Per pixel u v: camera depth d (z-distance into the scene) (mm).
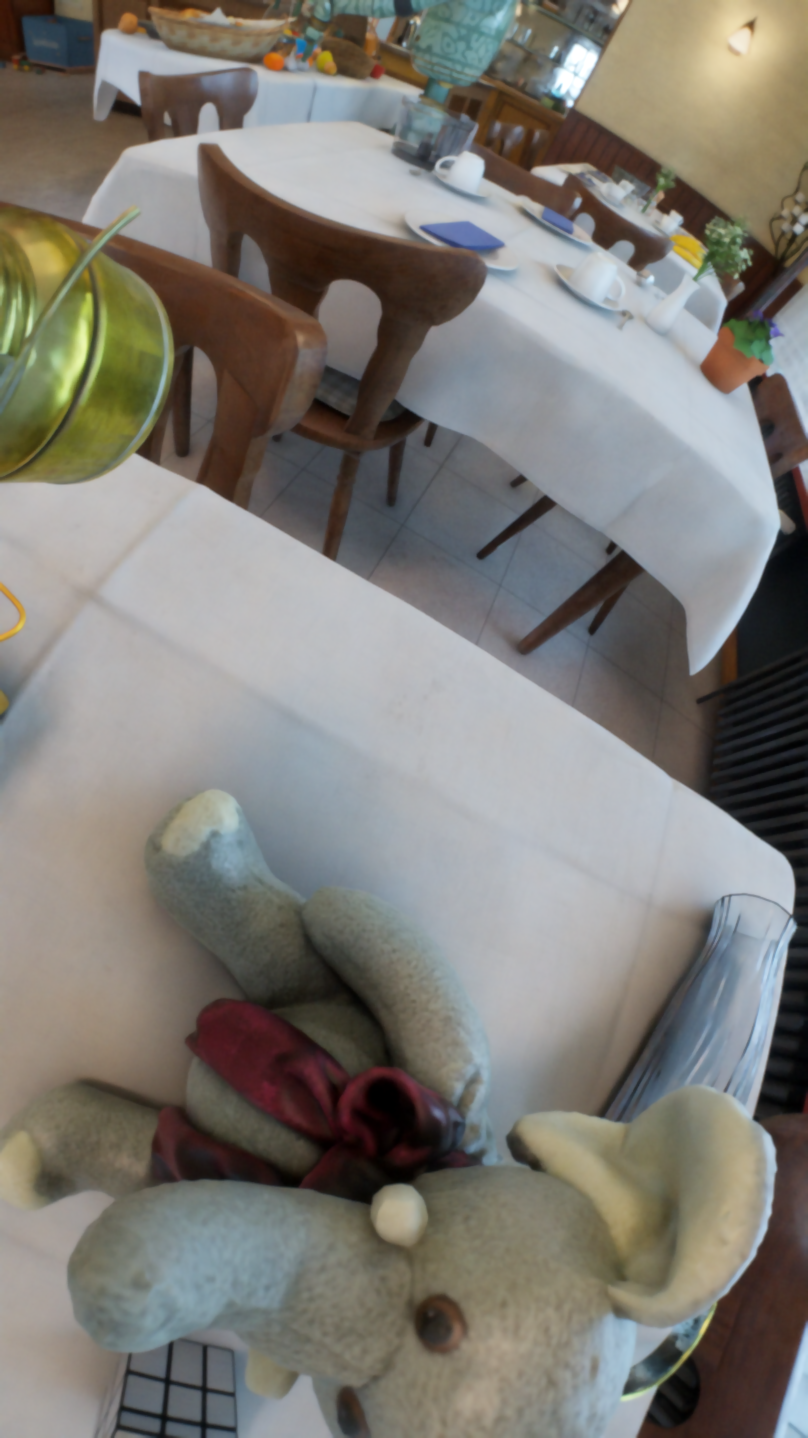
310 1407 138
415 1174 111
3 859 200
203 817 199
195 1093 149
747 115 1673
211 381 1295
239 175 402
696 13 1317
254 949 193
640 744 1372
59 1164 133
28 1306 122
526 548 1469
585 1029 271
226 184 411
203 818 199
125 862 222
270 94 932
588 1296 63
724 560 709
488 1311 62
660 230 1551
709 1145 79
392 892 263
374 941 185
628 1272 72
